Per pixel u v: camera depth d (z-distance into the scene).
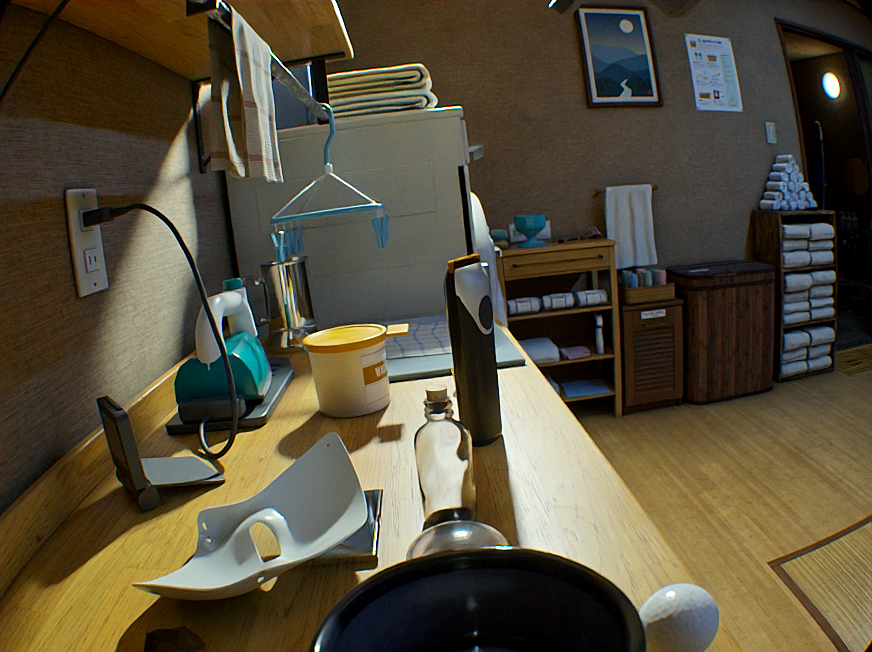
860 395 2.362
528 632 0.241
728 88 2.684
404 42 2.602
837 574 1.238
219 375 0.669
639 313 2.586
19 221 0.451
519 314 2.607
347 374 0.641
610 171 2.769
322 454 0.436
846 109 4.662
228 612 0.326
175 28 0.661
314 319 1.016
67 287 0.545
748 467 2.001
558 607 0.230
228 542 0.390
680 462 2.155
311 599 0.338
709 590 1.387
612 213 2.732
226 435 0.636
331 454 0.434
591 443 0.514
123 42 0.648
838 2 2.524
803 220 2.835
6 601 0.298
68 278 0.548
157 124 0.813
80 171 0.577
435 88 2.656
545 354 2.591
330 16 0.759
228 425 0.650
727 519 1.705
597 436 2.518
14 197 0.439
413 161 1.129
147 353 0.737
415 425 0.611
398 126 1.113
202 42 0.755
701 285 2.545
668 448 2.291
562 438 0.534
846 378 2.613
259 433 0.633
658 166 2.770
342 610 0.216
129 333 0.689
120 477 0.502
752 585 1.349
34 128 0.467
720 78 2.673
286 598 0.340
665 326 2.604
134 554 0.393
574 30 2.611
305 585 0.353
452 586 0.246
